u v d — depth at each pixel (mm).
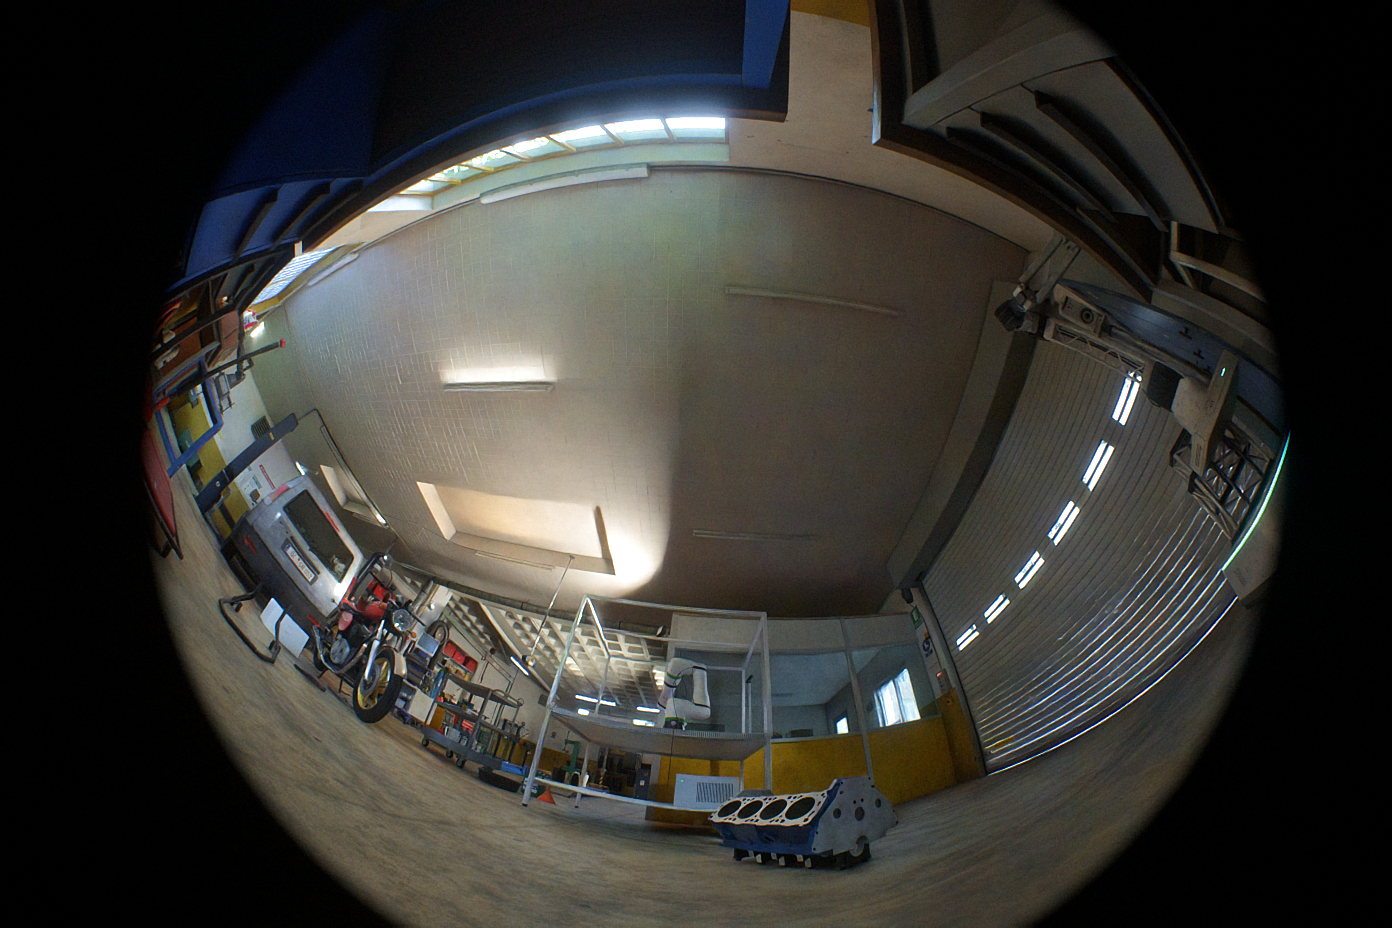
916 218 2050
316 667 1107
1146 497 931
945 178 1271
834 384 2940
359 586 3479
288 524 1656
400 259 2213
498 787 1335
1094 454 1458
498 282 2484
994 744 1633
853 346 2735
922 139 297
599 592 4892
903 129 294
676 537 4081
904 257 2257
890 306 2507
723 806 838
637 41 229
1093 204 181
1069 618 1435
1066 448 1763
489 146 323
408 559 5237
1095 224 251
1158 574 710
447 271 2370
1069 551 1612
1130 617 852
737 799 855
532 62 228
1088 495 1496
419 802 337
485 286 2495
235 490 2078
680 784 1551
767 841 593
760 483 3577
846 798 632
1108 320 1213
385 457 3707
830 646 3683
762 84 270
